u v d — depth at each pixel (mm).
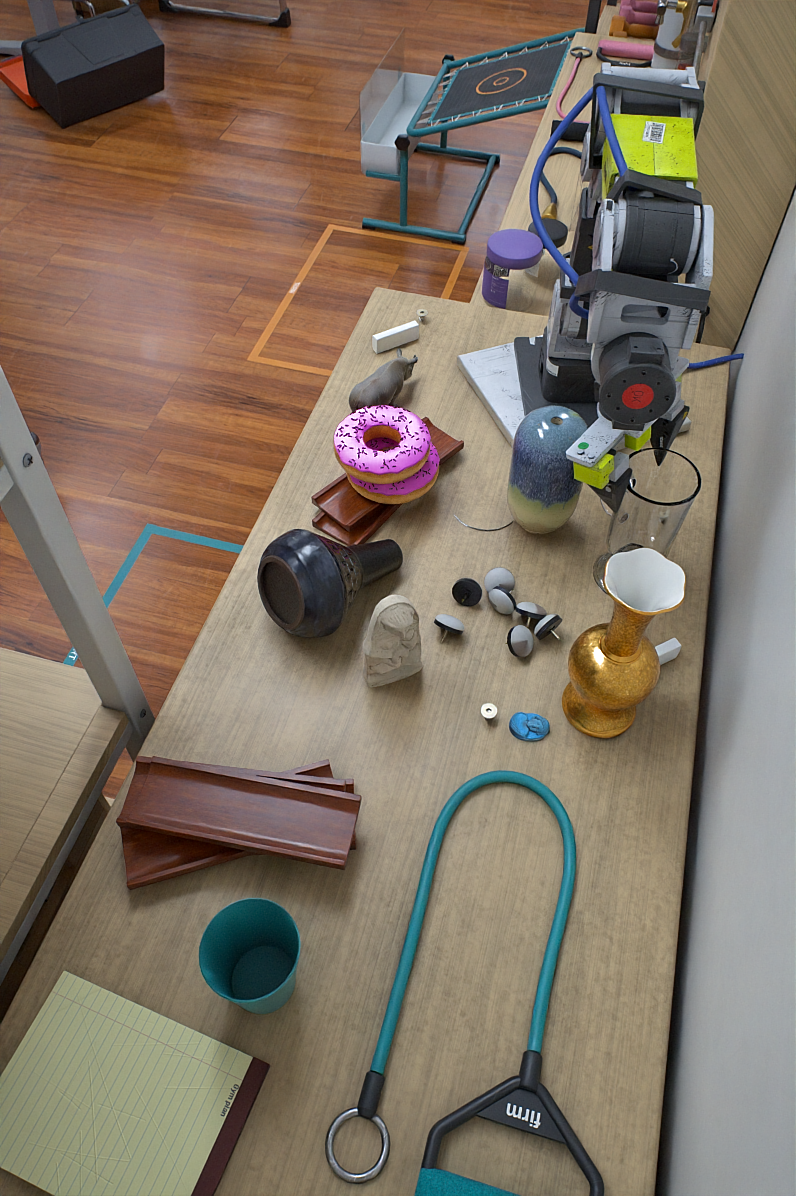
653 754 827
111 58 3171
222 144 3218
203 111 3368
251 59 3642
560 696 863
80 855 1012
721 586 969
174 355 2497
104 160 3141
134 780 776
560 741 834
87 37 3160
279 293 2678
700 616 923
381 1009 692
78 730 869
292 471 1043
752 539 868
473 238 2868
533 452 877
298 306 2640
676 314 673
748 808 668
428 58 3665
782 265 1046
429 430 1063
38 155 3157
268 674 875
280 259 2786
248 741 831
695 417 1107
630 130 708
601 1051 676
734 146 1052
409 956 707
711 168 1078
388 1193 621
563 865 757
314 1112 650
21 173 3081
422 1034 682
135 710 895
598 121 738
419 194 3026
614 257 667
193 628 1939
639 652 765
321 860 718
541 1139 641
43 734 866
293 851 723
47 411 2353
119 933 725
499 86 2672
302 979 705
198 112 3363
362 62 3636
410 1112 651
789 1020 492
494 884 752
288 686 867
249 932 693
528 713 847
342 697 860
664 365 664
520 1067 661
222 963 679
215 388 2415
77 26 3158
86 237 2848
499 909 740
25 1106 644
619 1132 644
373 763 818
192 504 2158
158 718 845
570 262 944
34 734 866
